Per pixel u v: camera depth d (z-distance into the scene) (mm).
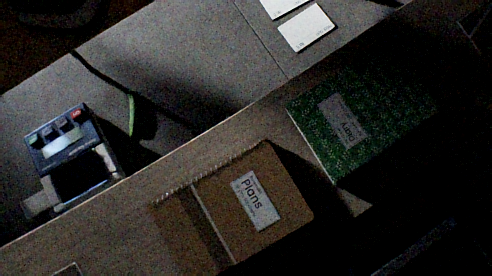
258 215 694
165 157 765
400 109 714
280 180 708
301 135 740
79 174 1087
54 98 1241
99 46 1275
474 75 720
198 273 676
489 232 922
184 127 1153
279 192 702
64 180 1111
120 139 1169
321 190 703
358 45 778
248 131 758
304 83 771
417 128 709
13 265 734
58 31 2258
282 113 759
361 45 777
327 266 974
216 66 1197
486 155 974
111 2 2394
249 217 695
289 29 1198
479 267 886
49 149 1119
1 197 1162
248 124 762
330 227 679
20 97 1261
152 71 1222
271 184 709
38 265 729
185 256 689
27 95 1259
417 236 917
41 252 736
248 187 713
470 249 875
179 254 691
